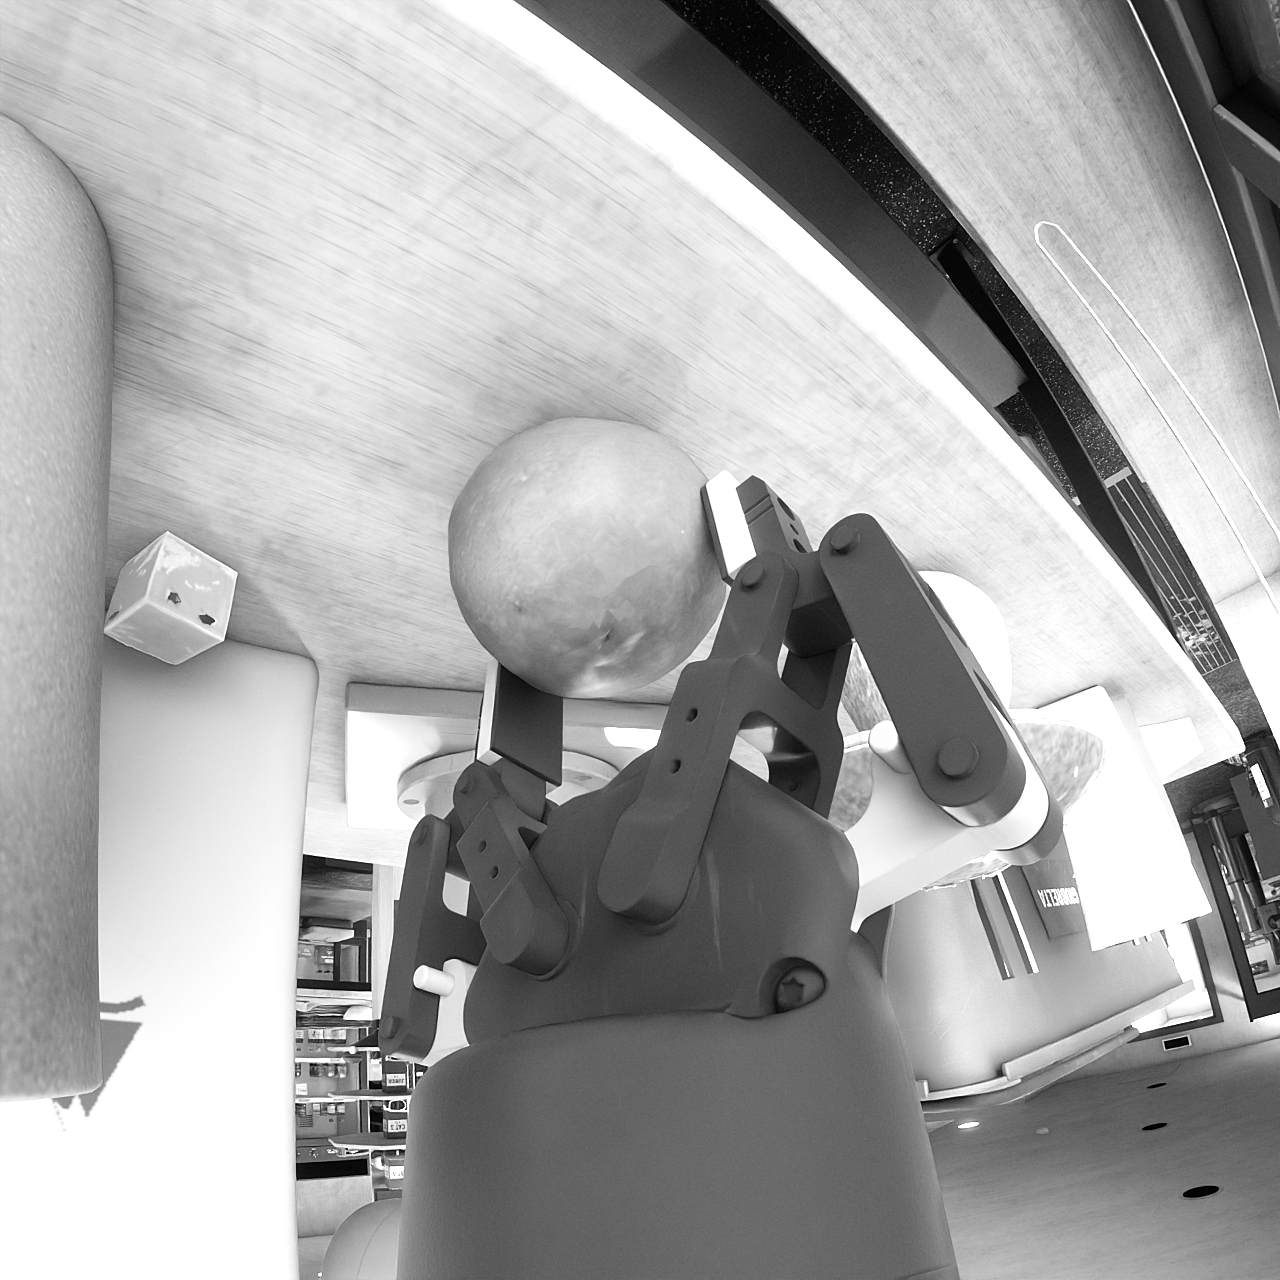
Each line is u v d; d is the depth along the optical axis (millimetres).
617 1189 63
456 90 118
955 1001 369
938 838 90
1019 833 88
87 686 93
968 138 470
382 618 272
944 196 899
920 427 211
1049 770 208
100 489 107
